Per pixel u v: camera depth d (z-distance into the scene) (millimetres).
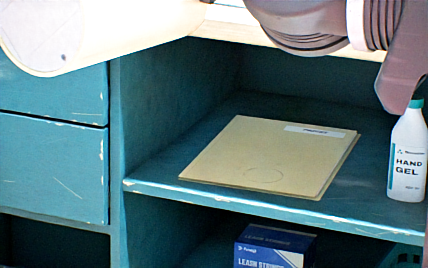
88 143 2002
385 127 2299
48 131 2024
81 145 2008
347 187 2029
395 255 2203
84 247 2766
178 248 2315
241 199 1972
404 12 935
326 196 1992
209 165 2087
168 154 2145
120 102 1979
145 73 2051
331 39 1014
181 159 2125
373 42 975
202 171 2062
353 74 2394
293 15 963
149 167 2088
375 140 2235
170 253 2281
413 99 1923
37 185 2067
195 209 2366
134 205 2094
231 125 2271
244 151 2151
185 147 2178
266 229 2319
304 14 961
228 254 2374
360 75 2389
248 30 1830
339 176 2072
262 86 2475
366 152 2178
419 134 1936
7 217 2803
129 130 2028
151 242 2189
